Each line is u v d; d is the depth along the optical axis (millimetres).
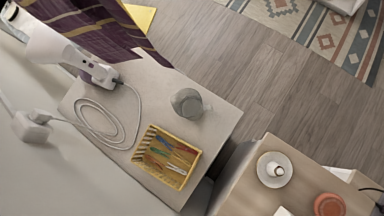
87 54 1777
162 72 675
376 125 1322
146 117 653
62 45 454
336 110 1388
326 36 1494
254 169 492
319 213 400
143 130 646
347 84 1408
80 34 122
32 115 419
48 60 458
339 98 1399
